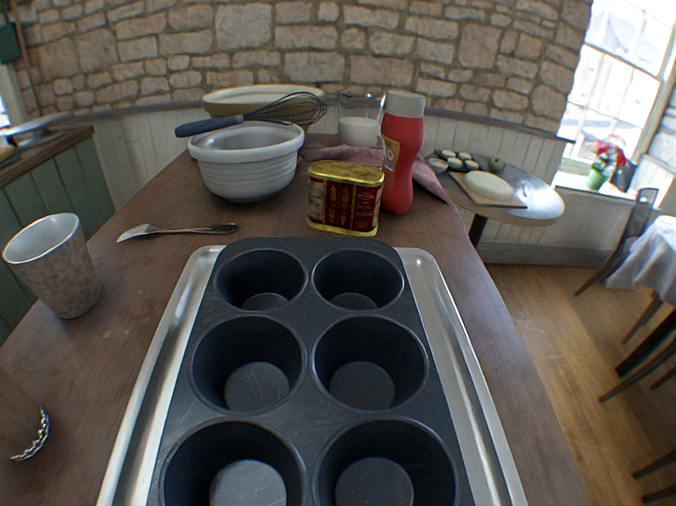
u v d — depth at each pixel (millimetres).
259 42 1170
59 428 165
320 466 141
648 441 866
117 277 312
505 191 888
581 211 1675
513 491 153
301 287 252
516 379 240
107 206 1186
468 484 131
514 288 1732
